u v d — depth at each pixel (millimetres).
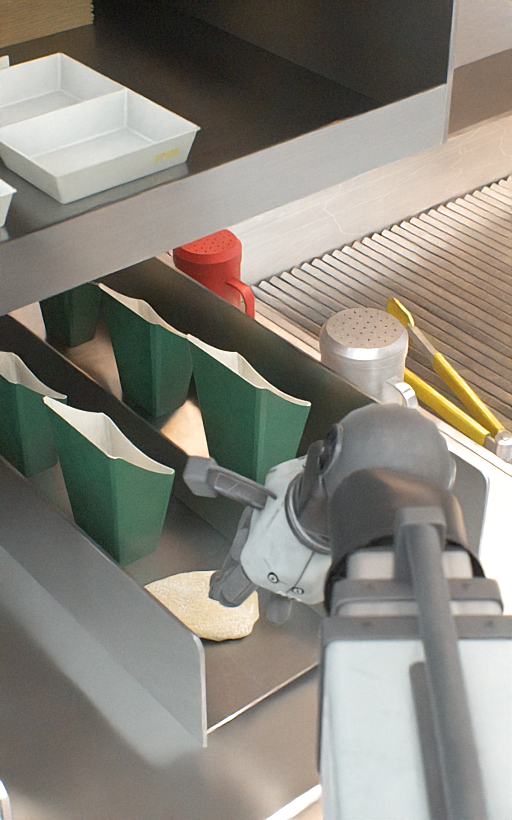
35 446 1243
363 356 1260
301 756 1024
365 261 1814
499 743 565
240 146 1039
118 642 1083
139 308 1364
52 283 881
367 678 594
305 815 991
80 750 1028
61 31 1229
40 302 1446
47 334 1459
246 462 1225
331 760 577
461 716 539
